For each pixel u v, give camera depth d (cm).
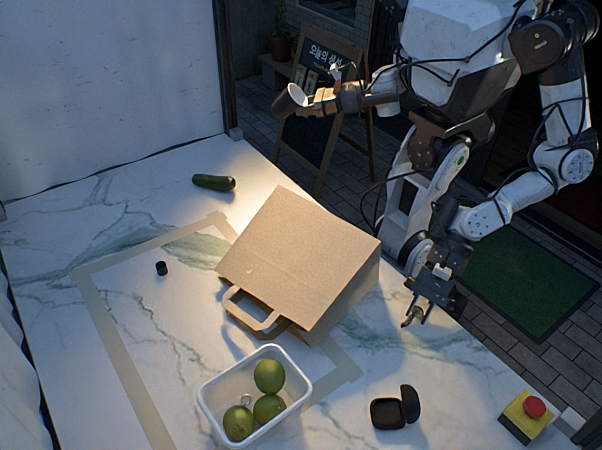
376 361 96.4
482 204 96.0
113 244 120.6
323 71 227.4
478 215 95.1
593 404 170.5
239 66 378.3
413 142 124.7
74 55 121.8
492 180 283.2
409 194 136.6
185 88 148.6
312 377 93.0
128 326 100.9
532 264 227.1
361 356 97.2
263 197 138.2
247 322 96.5
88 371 92.1
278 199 113.3
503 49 95.0
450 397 90.5
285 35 347.1
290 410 77.3
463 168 279.7
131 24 126.2
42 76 118.9
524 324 198.4
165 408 86.8
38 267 113.3
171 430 83.6
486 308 205.3
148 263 115.8
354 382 92.5
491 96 109.6
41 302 105.0
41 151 131.0
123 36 126.5
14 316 130.2
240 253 109.3
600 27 400.3
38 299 105.6
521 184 98.7
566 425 83.7
